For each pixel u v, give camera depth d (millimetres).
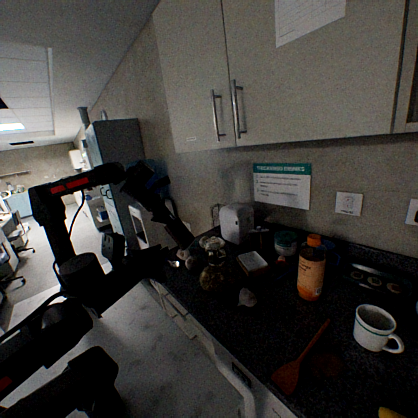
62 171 6973
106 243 348
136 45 1475
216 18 524
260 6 424
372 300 532
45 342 246
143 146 1965
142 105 1710
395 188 563
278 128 497
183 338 490
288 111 461
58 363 455
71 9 1050
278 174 876
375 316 434
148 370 420
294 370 393
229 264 828
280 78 449
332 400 338
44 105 2986
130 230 2028
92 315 602
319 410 328
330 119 396
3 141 4434
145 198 578
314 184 765
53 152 6683
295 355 430
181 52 681
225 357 541
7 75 1865
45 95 2594
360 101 346
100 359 334
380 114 329
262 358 437
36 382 413
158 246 471
